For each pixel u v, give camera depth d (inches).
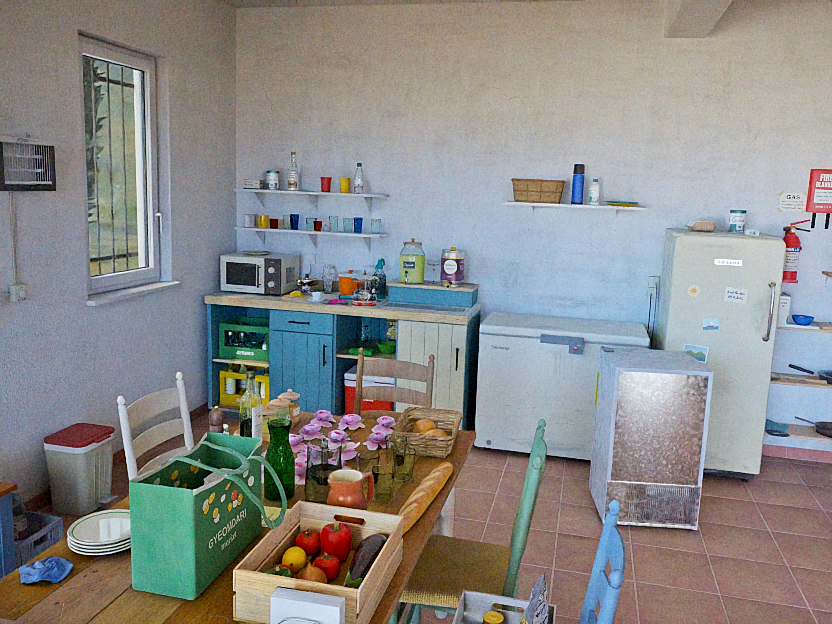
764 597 121.44
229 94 204.40
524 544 85.02
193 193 189.80
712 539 141.21
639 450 141.81
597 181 183.01
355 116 200.69
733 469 166.15
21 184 132.34
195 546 63.29
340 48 198.84
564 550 134.71
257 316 216.18
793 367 179.71
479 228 197.13
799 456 186.07
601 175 187.53
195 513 62.90
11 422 134.42
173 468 70.12
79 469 138.62
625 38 181.27
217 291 205.92
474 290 191.89
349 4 195.28
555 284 194.51
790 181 177.22
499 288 198.28
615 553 68.71
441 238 200.05
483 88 191.33
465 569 94.03
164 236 181.48
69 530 72.08
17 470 136.74
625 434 141.49
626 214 187.49
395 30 194.55
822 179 173.86
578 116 186.71
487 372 178.13
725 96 177.84
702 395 139.24
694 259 161.38
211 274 201.94
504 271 197.26
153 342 177.03
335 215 206.38
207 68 192.03
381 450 101.52
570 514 149.73
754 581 126.36
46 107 137.20
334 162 204.10
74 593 64.37
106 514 76.02
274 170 208.74
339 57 199.28
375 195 193.78
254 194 211.33
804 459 185.94
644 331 175.43
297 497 85.51
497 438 180.04
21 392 136.29
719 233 164.14
